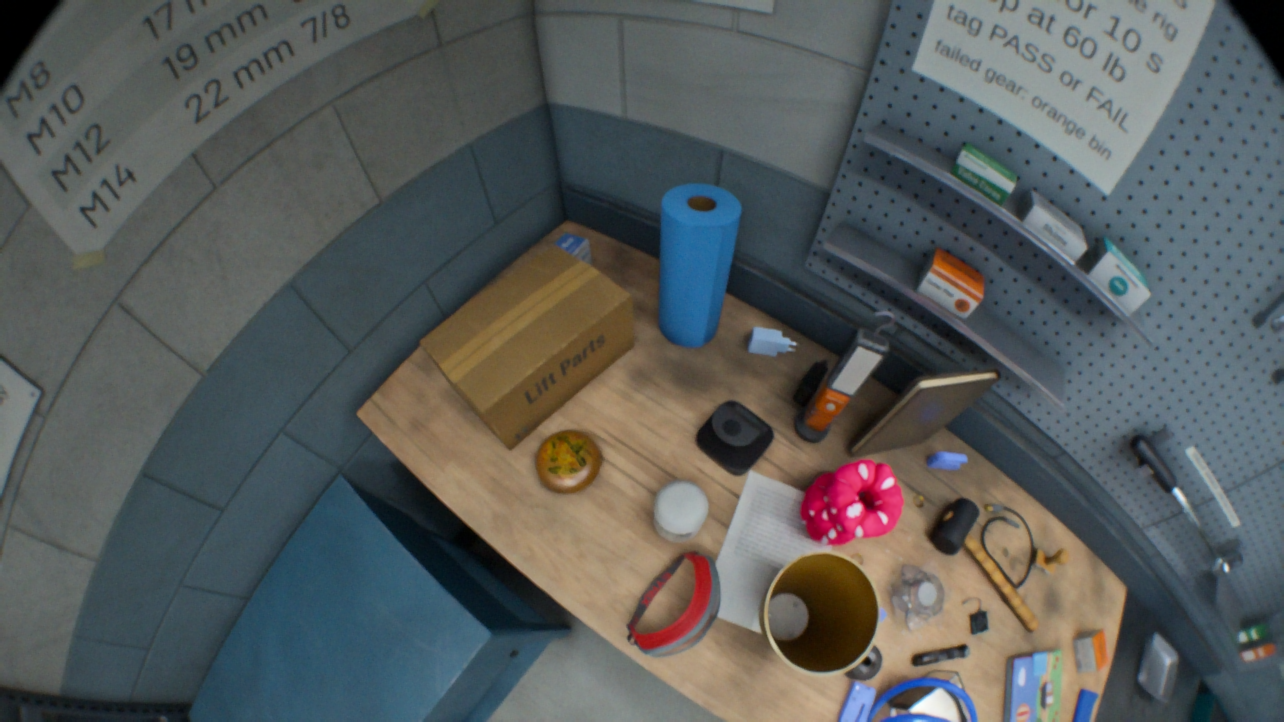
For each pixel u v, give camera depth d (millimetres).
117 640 343
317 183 429
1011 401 547
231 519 569
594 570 621
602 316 633
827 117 433
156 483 395
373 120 434
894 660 553
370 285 626
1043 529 622
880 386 745
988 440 647
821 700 537
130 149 155
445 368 599
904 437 639
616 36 476
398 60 390
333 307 584
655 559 627
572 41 515
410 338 782
